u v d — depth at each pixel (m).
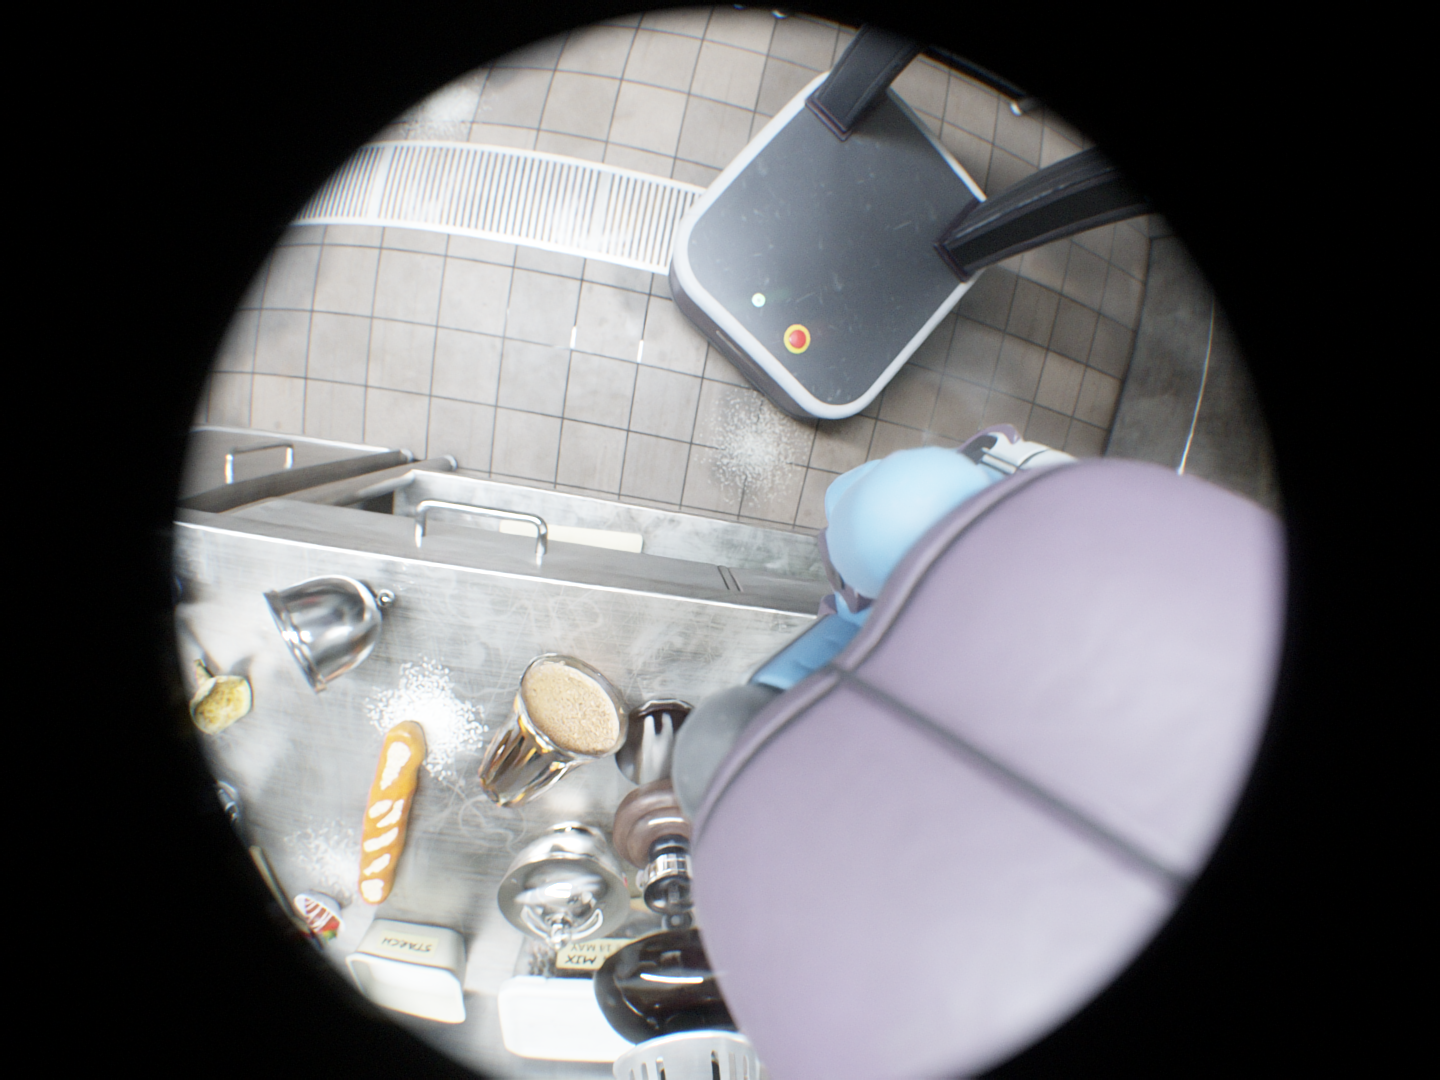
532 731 0.336
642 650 0.423
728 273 0.830
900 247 0.859
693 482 1.181
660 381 1.100
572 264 0.997
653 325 1.062
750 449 1.180
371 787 0.403
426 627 0.386
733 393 1.134
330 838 0.430
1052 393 1.263
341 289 0.924
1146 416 1.202
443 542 0.456
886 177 0.816
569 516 0.933
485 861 0.465
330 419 1.000
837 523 0.071
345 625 0.315
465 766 0.429
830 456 1.217
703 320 0.928
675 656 0.430
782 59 0.921
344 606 0.317
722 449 1.169
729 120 0.953
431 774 0.426
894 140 0.797
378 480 0.741
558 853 0.399
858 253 0.852
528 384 1.056
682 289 0.862
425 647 0.391
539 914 0.392
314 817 0.421
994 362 1.211
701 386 1.118
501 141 0.893
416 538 0.450
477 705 0.413
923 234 0.857
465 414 1.052
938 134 1.019
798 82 0.944
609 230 0.988
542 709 0.359
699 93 0.925
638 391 1.099
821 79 0.748
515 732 0.351
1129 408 1.258
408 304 0.962
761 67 0.922
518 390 1.056
